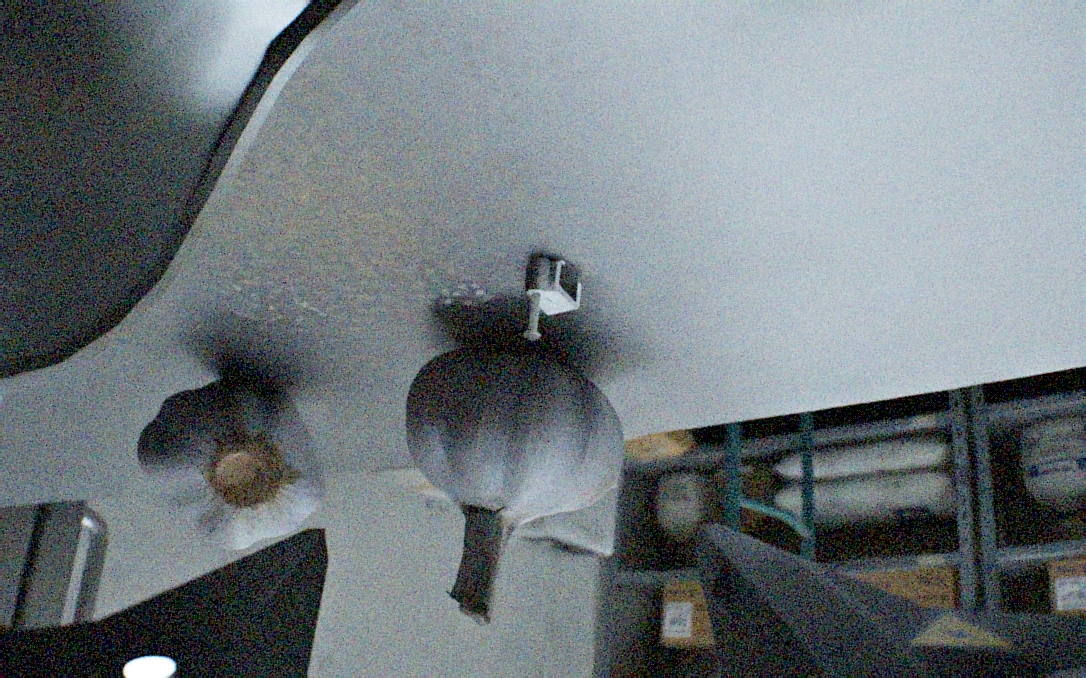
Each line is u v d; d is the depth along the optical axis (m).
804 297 0.199
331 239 0.192
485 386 0.216
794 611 0.090
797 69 0.130
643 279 0.198
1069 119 0.132
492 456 0.212
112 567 1.635
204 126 0.132
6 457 0.460
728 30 0.124
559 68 0.135
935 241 0.171
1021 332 0.205
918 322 0.206
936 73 0.127
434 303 0.219
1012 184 0.150
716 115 0.143
